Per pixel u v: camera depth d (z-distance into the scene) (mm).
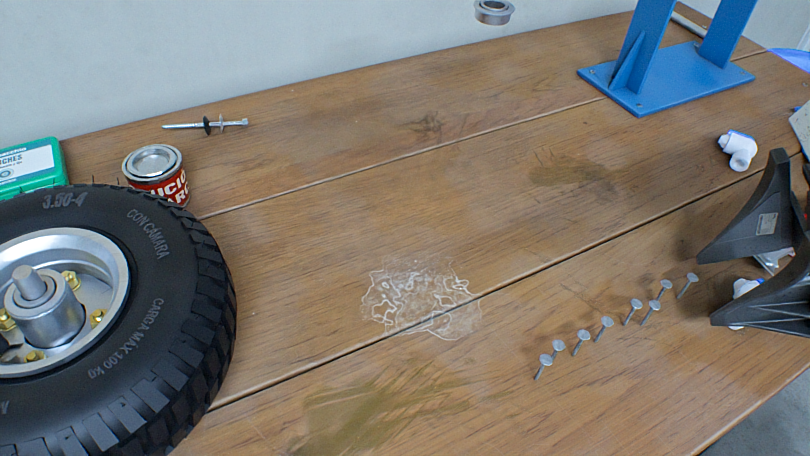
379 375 434
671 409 422
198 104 688
